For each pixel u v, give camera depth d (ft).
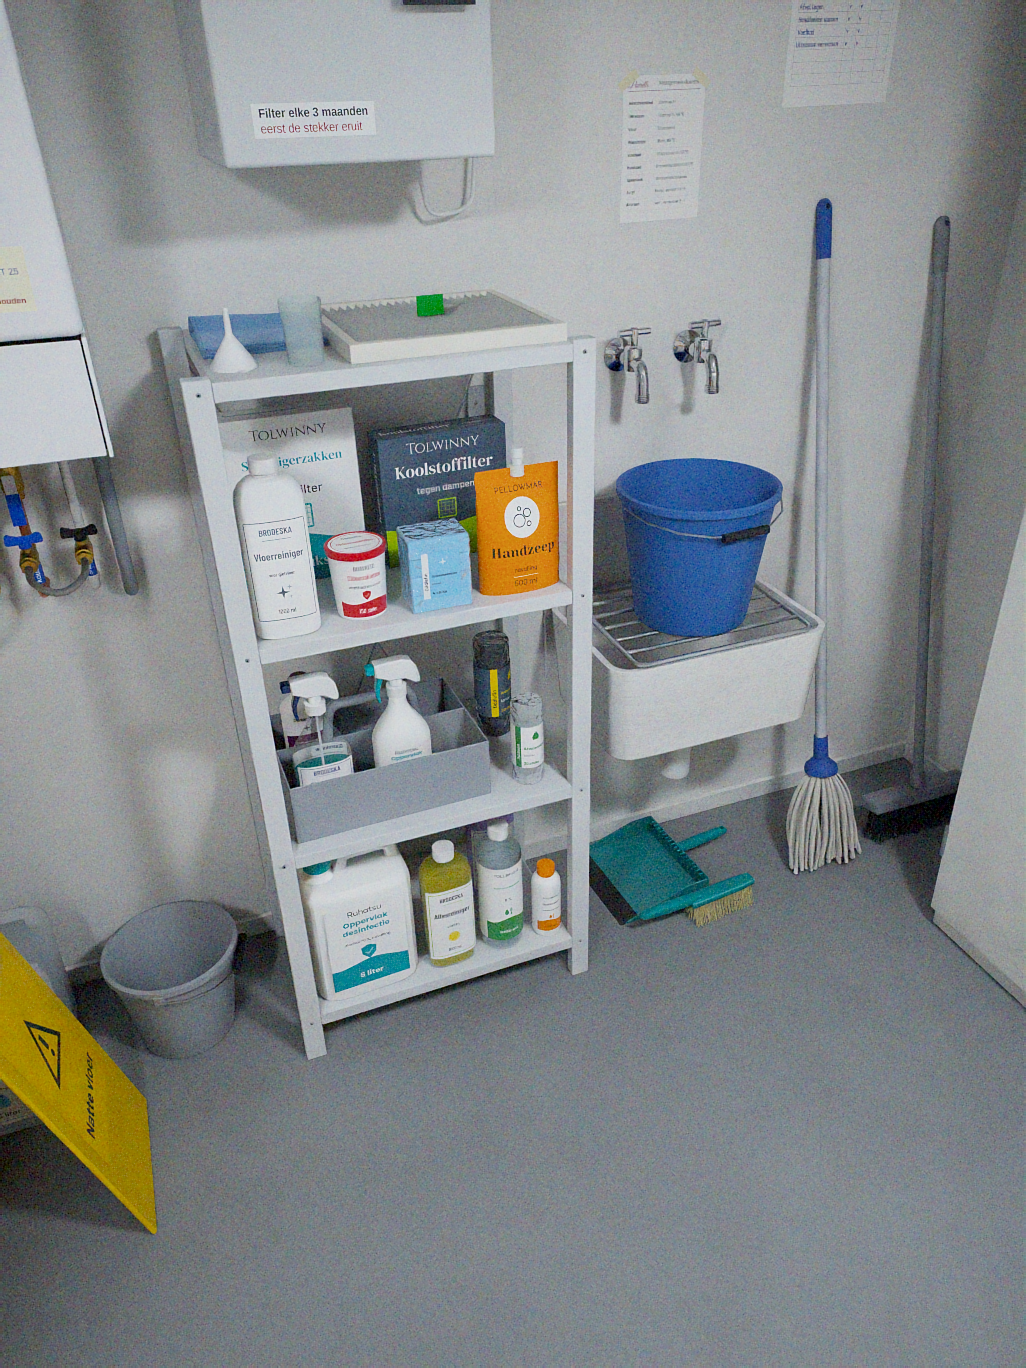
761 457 6.833
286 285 5.270
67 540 5.456
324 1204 5.381
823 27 5.672
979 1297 4.921
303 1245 5.198
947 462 7.447
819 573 6.845
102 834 6.337
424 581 5.028
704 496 6.458
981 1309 4.875
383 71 4.179
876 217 6.326
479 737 5.838
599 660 6.018
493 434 5.475
